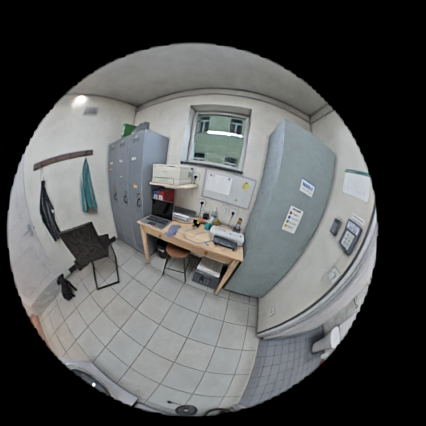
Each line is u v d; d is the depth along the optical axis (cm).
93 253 78.6
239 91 41.7
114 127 82.5
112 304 82.1
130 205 126.6
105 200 135.2
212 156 680.1
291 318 42.2
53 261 52.5
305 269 53.7
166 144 109.4
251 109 54.7
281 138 39.4
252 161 89.6
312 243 53.5
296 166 41.7
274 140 53.0
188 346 62.7
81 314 49.0
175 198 147.9
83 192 87.6
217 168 107.7
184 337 71.6
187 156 129.9
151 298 105.7
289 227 62.9
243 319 90.4
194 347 62.1
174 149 114.4
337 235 24.1
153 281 127.3
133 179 105.7
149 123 95.8
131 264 142.5
